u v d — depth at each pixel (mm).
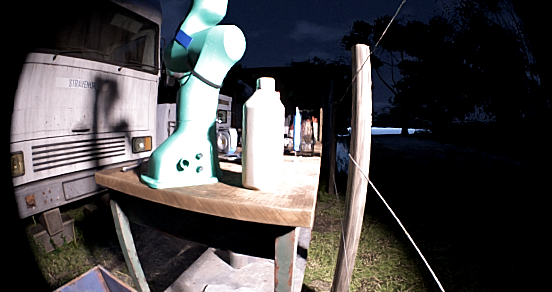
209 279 840
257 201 383
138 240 1460
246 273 925
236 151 1084
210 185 466
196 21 484
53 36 1183
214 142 526
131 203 519
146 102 1978
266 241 445
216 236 467
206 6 460
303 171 655
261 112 427
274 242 441
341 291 875
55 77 797
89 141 1256
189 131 481
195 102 481
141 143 1977
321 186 3362
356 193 827
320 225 2121
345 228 860
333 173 3158
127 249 503
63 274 609
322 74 6431
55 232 779
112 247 1233
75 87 1039
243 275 906
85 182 1169
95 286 321
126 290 339
